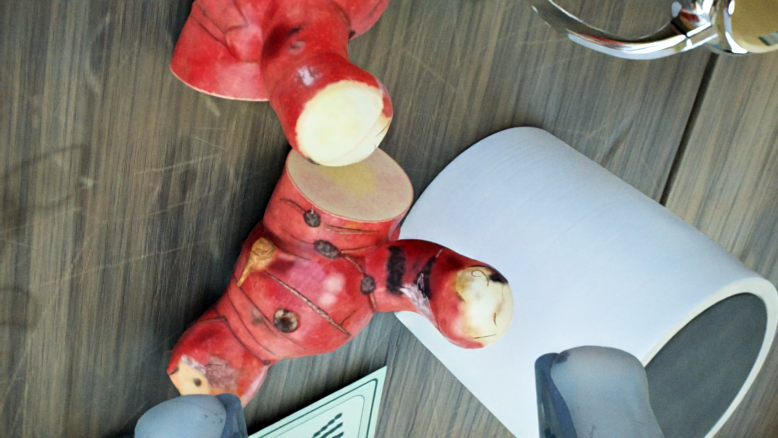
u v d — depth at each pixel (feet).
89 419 1.440
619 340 1.409
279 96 1.084
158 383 1.479
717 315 1.451
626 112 1.773
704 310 1.426
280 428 1.647
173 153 1.311
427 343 1.626
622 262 1.452
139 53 1.218
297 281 1.346
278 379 1.612
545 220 1.506
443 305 1.329
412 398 1.822
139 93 1.243
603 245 1.470
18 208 1.226
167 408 0.593
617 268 1.448
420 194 1.590
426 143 1.546
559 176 1.552
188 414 0.583
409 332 1.731
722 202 2.075
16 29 1.121
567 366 0.583
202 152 1.334
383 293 1.363
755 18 1.374
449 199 1.566
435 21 1.444
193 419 0.579
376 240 1.366
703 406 1.563
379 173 1.411
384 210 1.368
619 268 1.448
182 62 1.192
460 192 1.563
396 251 1.361
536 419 1.479
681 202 1.992
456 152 1.590
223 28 1.155
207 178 1.358
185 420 0.579
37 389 1.366
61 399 1.396
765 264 2.310
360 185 1.386
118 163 1.273
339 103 1.042
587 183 1.547
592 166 1.594
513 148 1.591
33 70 1.155
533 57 1.585
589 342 1.425
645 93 1.778
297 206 1.352
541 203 1.523
